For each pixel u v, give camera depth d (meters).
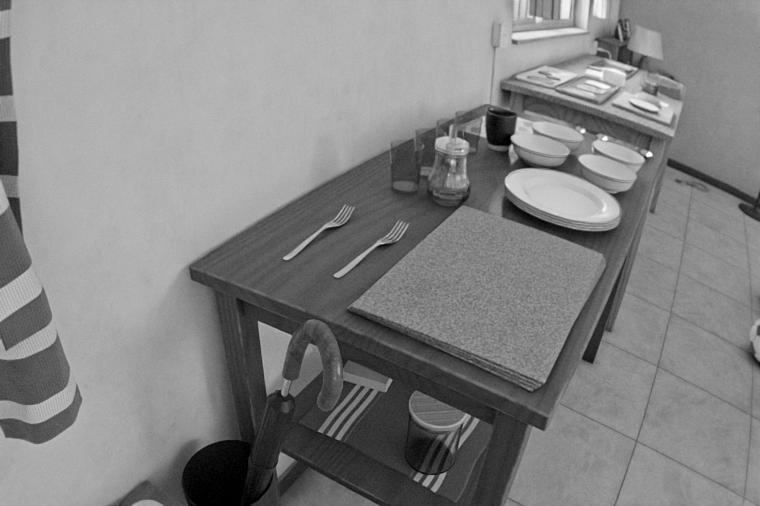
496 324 0.747
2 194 0.447
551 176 1.084
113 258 0.767
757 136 2.863
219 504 1.219
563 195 1.045
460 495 1.043
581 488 1.555
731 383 1.854
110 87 0.612
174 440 1.079
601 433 1.696
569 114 1.609
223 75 0.758
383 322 0.768
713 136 3.131
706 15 2.497
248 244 0.933
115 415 0.912
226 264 0.891
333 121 1.043
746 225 2.940
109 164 0.679
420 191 1.074
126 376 0.898
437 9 1.137
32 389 0.595
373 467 1.094
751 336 1.911
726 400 1.790
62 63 0.534
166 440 1.058
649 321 2.108
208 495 1.173
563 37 2.053
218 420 1.178
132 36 0.591
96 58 0.569
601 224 0.942
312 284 0.843
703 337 2.047
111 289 0.791
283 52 0.832
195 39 0.676
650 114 1.502
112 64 0.594
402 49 1.109
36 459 0.796
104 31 0.553
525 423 0.717
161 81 0.673
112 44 0.575
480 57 1.447
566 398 1.804
